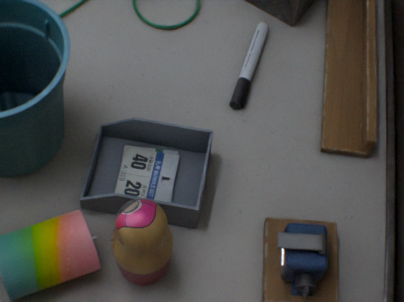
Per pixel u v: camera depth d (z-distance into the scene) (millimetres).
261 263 789
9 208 802
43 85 854
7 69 842
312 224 750
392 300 776
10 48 814
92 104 880
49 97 715
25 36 795
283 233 732
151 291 765
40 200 810
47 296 754
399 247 828
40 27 775
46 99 711
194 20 957
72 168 834
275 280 761
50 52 788
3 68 839
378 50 952
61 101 776
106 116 872
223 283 775
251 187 836
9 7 765
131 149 837
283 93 905
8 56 825
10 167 796
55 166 833
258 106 893
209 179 838
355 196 838
